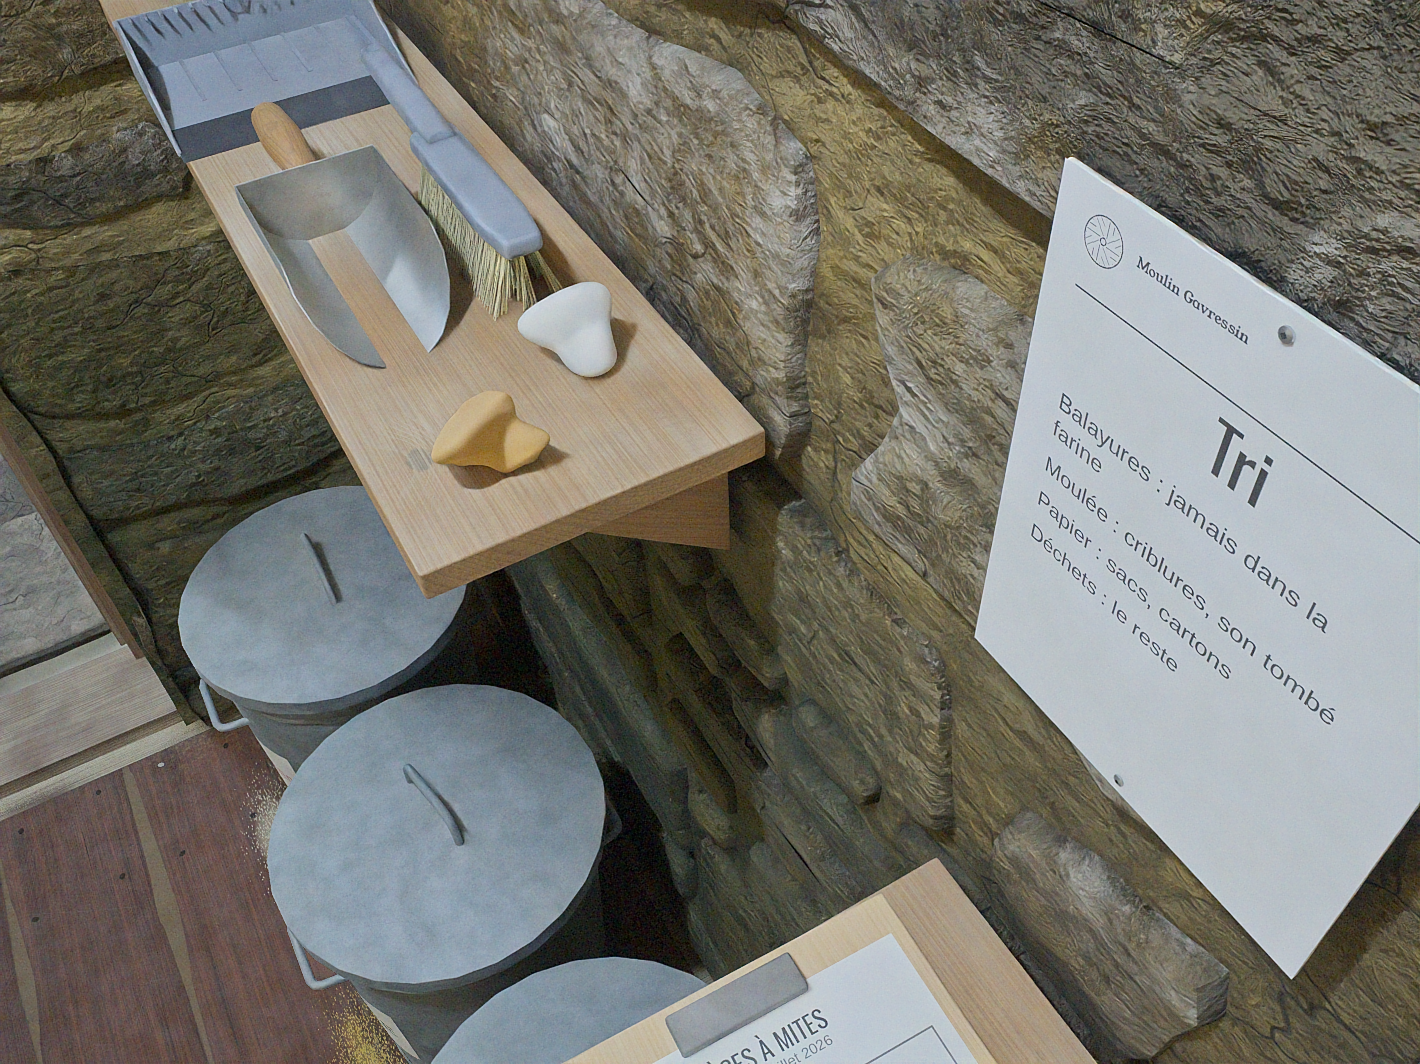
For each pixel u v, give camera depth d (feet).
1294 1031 1.822
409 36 3.719
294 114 3.331
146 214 4.779
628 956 5.669
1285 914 1.573
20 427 5.073
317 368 2.623
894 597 2.402
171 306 5.041
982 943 2.412
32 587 7.300
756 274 2.288
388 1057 5.385
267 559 5.254
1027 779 2.248
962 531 2.001
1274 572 1.351
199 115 3.339
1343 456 1.206
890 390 2.159
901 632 2.391
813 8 1.779
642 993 3.970
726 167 2.205
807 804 3.235
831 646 2.707
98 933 5.823
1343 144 1.108
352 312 2.751
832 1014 2.310
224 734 6.555
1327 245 1.160
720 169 2.225
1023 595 1.827
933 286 1.820
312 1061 5.393
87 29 4.249
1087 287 1.437
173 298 5.023
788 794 3.543
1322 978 1.721
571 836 4.359
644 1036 2.293
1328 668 1.336
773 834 3.681
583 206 2.957
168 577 5.872
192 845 6.120
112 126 4.526
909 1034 2.281
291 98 3.368
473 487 2.368
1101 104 1.349
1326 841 1.449
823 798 3.144
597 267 2.840
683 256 2.514
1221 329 1.281
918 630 2.376
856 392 2.254
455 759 4.546
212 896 5.932
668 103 2.320
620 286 2.788
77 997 5.618
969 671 2.276
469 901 4.187
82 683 6.802
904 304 1.894
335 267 2.869
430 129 2.843
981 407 1.830
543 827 4.372
